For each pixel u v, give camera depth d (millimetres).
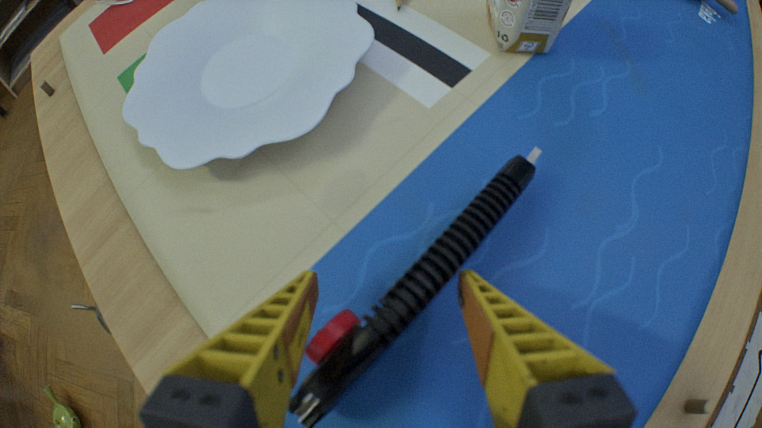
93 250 173
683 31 225
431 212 172
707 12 242
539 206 170
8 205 984
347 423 136
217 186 181
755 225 158
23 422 640
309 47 200
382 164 183
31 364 740
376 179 180
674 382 132
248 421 61
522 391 65
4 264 882
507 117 191
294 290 119
